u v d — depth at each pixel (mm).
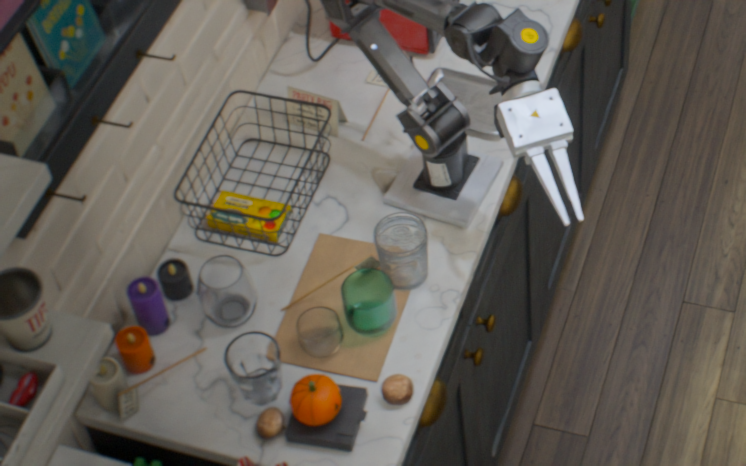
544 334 3237
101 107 1889
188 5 2151
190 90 2217
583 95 3097
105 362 1982
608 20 3287
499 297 2625
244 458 1760
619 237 3443
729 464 3009
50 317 1645
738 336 3245
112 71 1901
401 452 1978
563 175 1928
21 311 1633
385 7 2073
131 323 2114
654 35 3953
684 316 3282
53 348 1614
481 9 1992
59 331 1632
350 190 2314
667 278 3359
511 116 1944
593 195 3536
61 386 1572
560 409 3097
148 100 2075
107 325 1641
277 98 2307
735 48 3924
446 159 2239
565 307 3292
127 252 2085
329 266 2197
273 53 2529
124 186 2056
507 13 2626
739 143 3672
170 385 2039
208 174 2331
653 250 3418
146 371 2050
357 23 2161
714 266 3387
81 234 1940
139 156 2077
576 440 3043
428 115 2209
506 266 2635
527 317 2970
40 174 1423
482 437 2678
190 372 2056
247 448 1969
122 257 2071
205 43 2235
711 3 4054
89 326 1639
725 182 3576
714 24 3991
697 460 3014
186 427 1989
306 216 2273
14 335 1576
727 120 3729
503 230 2525
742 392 3138
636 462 3008
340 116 2412
